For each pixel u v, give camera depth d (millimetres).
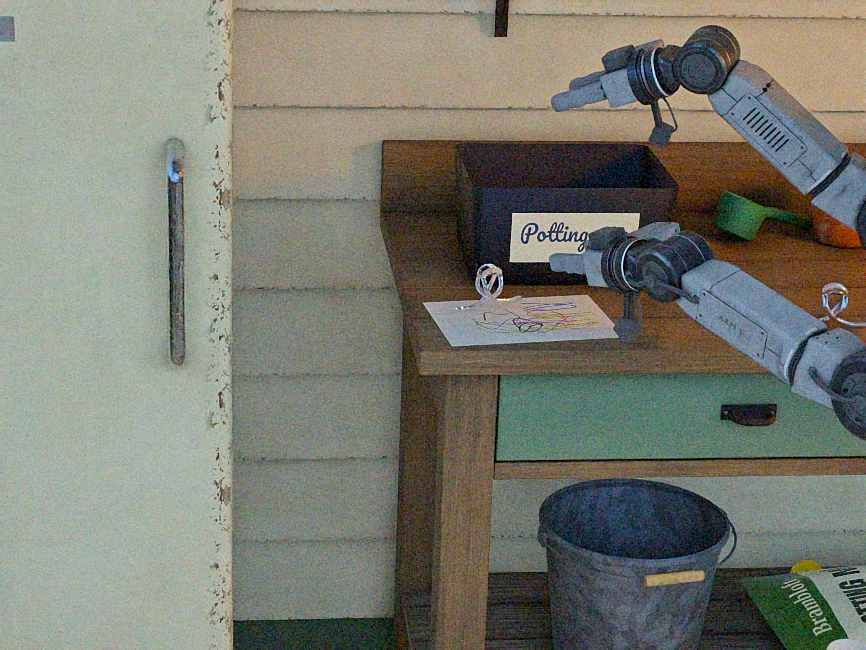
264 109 3073
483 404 2619
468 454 2642
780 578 3203
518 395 2626
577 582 2928
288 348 3207
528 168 2966
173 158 2346
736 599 3299
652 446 2674
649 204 2763
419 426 3170
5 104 2341
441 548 2688
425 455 3189
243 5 3000
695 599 2941
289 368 3216
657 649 2946
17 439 2491
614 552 3151
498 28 3048
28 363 2457
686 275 2275
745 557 3438
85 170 2379
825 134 2438
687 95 3126
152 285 2439
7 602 2569
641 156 2976
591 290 2786
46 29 2315
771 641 3160
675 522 3112
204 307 2456
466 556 2696
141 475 2527
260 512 3305
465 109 3108
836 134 3184
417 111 3100
